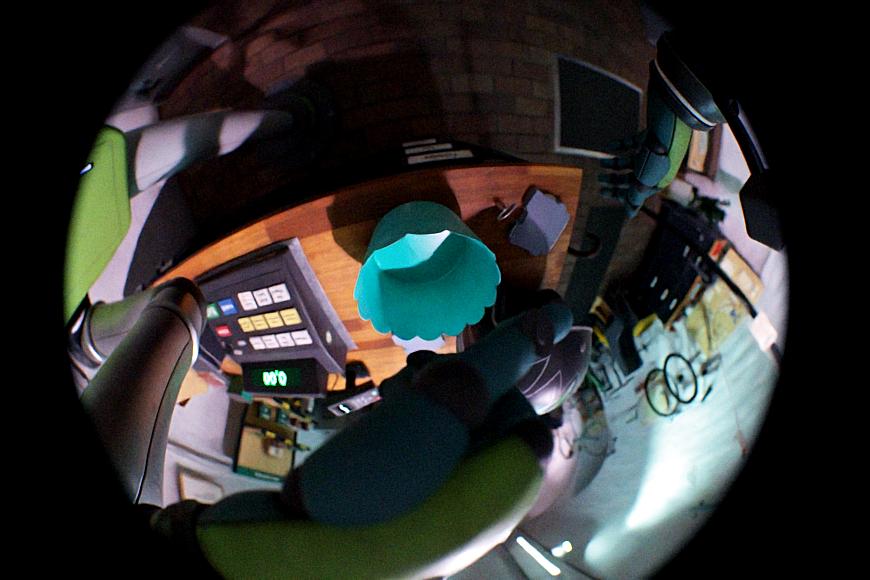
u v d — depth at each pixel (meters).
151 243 0.561
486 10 0.451
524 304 0.452
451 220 0.259
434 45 0.628
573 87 0.737
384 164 0.577
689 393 1.058
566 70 0.665
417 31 0.561
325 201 0.293
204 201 0.903
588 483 2.468
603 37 0.393
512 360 0.055
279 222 0.298
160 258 0.647
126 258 0.363
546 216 0.332
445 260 0.392
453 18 0.505
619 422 2.451
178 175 0.691
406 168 0.362
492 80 0.778
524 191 0.318
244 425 0.949
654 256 1.519
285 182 1.016
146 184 0.141
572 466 3.379
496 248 0.389
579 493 2.260
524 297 0.451
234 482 0.665
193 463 0.455
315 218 0.308
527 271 0.436
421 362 0.089
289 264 0.321
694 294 1.058
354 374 0.603
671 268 1.286
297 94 0.670
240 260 0.321
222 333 0.357
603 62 0.546
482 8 0.446
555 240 0.368
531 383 0.262
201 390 0.585
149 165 0.123
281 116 0.600
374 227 0.335
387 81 0.757
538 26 0.481
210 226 0.806
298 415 1.336
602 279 1.921
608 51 0.467
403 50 0.638
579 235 1.514
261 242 0.313
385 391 0.078
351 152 0.996
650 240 1.618
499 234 0.370
